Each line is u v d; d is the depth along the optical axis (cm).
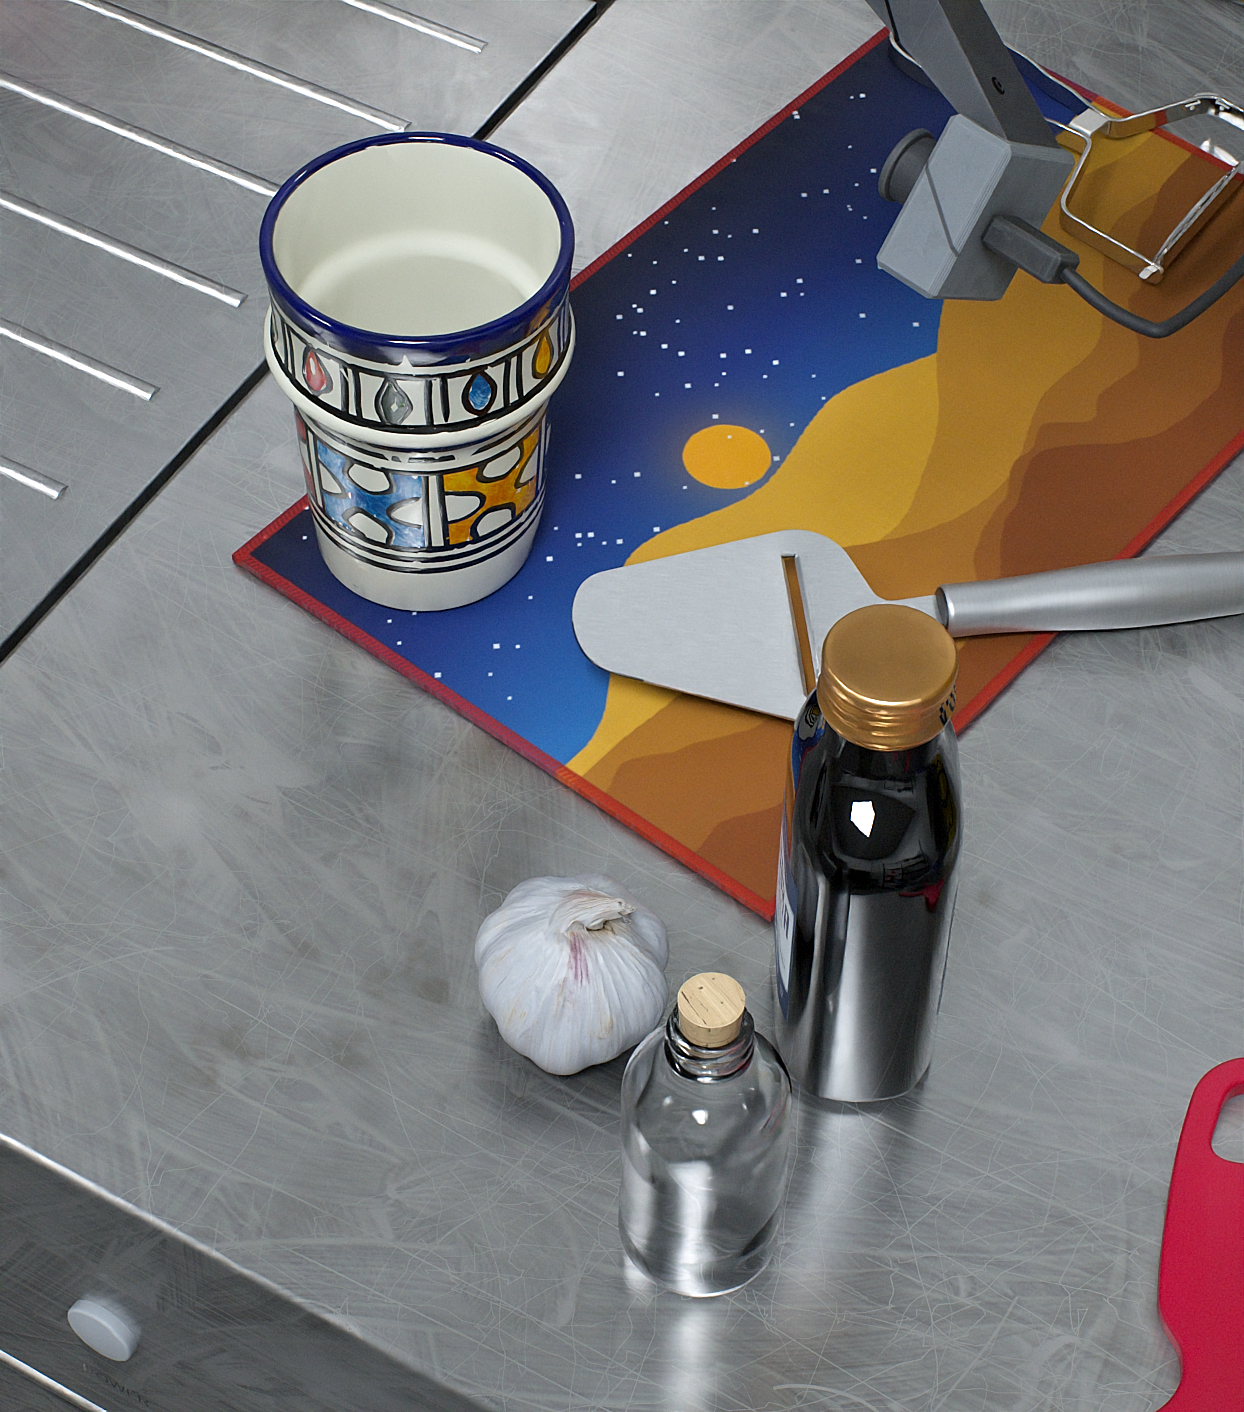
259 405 103.5
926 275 71.1
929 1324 83.3
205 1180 86.0
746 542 96.7
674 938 90.8
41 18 116.0
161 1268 86.6
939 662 78.6
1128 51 114.3
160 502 100.9
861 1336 83.1
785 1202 85.6
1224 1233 84.1
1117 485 101.0
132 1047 88.6
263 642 97.4
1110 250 106.4
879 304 105.9
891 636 79.1
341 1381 85.4
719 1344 83.0
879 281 106.6
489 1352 82.8
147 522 100.4
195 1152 86.5
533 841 92.9
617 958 85.7
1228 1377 81.5
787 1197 85.7
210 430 104.1
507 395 90.9
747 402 103.2
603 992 85.4
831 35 114.8
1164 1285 83.3
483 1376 82.4
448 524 94.3
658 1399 82.0
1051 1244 84.8
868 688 78.1
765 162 110.1
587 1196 85.7
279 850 92.7
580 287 106.4
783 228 108.1
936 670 78.5
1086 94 112.4
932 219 71.0
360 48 114.9
